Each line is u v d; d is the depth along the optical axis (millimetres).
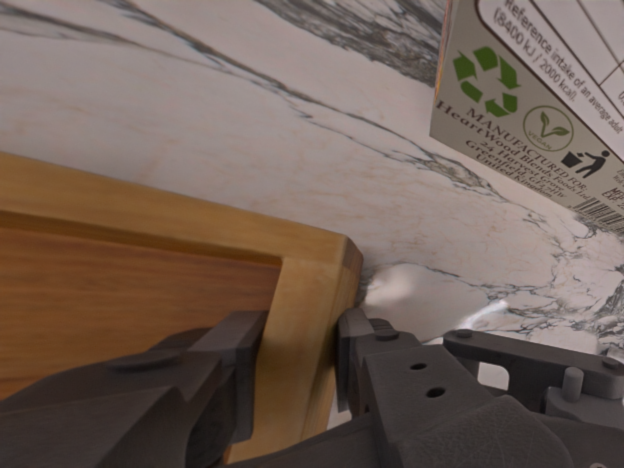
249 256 56
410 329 106
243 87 73
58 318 50
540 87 81
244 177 73
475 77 79
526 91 83
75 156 56
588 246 202
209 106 69
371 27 96
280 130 78
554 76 77
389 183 100
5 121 51
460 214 122
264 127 76
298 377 50
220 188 70
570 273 185
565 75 76
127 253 56
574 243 188
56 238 50
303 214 82
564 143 108
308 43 83
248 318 54
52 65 54
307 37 83
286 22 79
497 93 85
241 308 67
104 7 58
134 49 61
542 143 109
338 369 57
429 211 111
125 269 55
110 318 54
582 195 157
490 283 135
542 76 77
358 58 93
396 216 102
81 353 52
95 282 53
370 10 95
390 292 100
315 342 52
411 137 106
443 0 116
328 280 54
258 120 75
